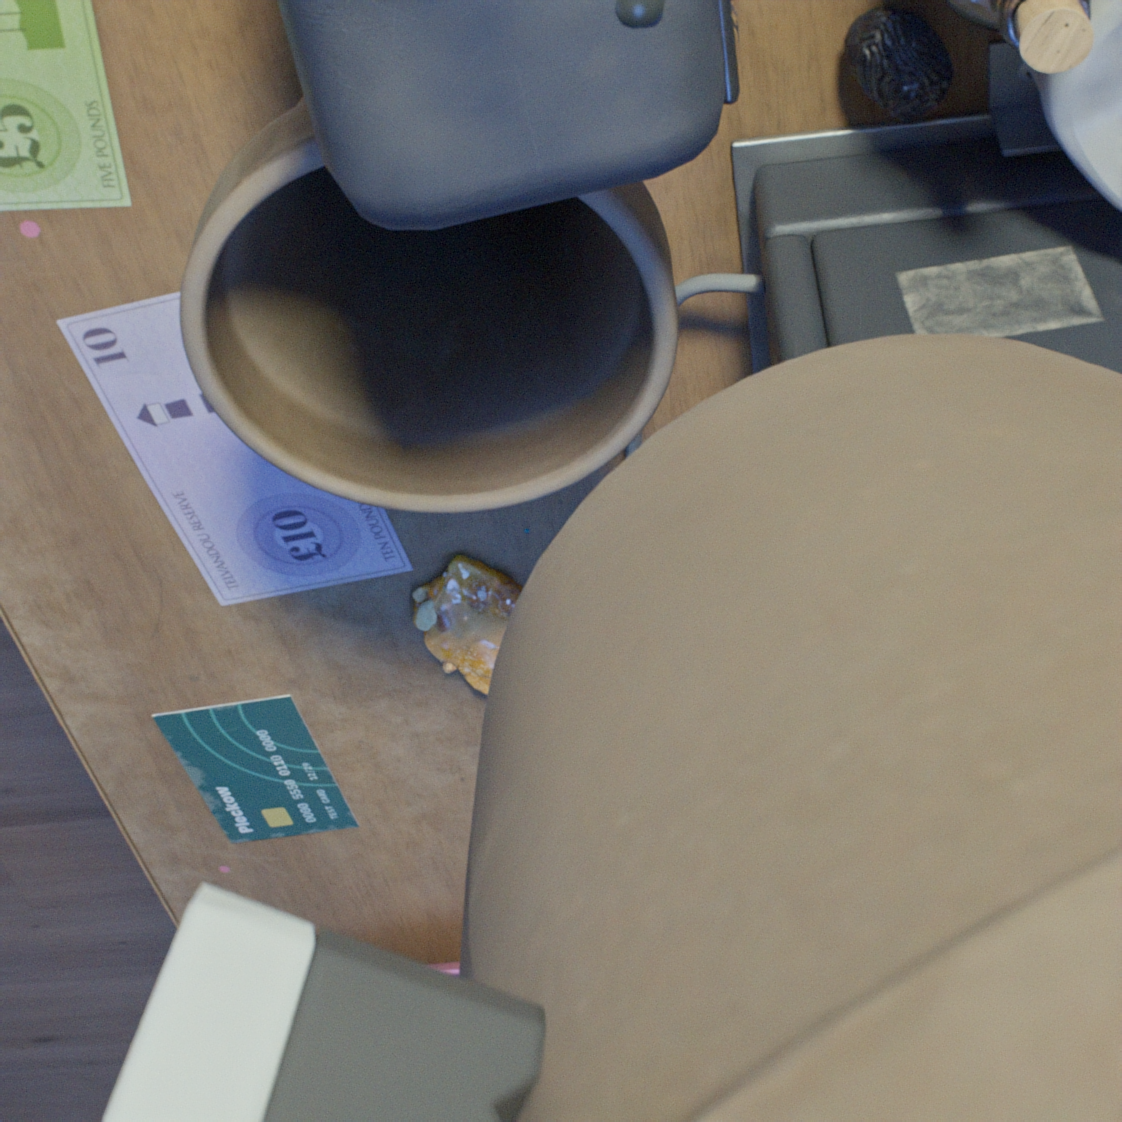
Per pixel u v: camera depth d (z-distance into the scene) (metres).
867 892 0.081
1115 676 0.085
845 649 0.098
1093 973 0.061
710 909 0.088
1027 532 0.100
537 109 0.302
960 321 0.448
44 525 0.607
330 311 0.472
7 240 0.520
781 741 0.095
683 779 0.099
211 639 0.651
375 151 0.304
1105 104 0.413
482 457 0.467
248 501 0.599
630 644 0.115
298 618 0.643
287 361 0.457
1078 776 0.080
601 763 0.107
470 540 0.616
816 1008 0.077
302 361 0.461
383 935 0.797
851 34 0.465
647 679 0.110
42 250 0.523
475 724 0.689
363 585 0.631
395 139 0.302
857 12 0.472
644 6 0.290
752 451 0.125
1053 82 0.409
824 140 0.498
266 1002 0.067
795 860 0.086
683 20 0.297
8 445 0.580
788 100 0.492
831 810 0.087
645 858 0.096
